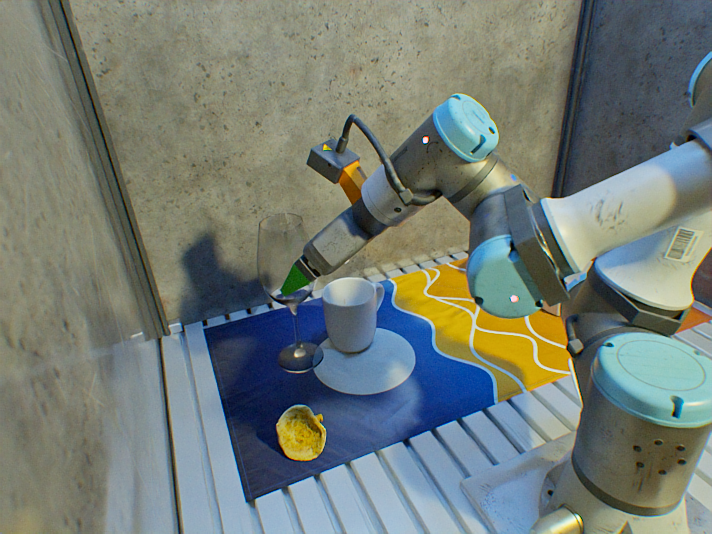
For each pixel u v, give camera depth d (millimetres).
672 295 437
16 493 174
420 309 838
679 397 349
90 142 601
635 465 380
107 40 617
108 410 340
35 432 204
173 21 636
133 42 629
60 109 456
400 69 788
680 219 330
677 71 760
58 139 410
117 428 353
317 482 565
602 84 888
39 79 397
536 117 939
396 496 531
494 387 666
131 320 557
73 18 581
